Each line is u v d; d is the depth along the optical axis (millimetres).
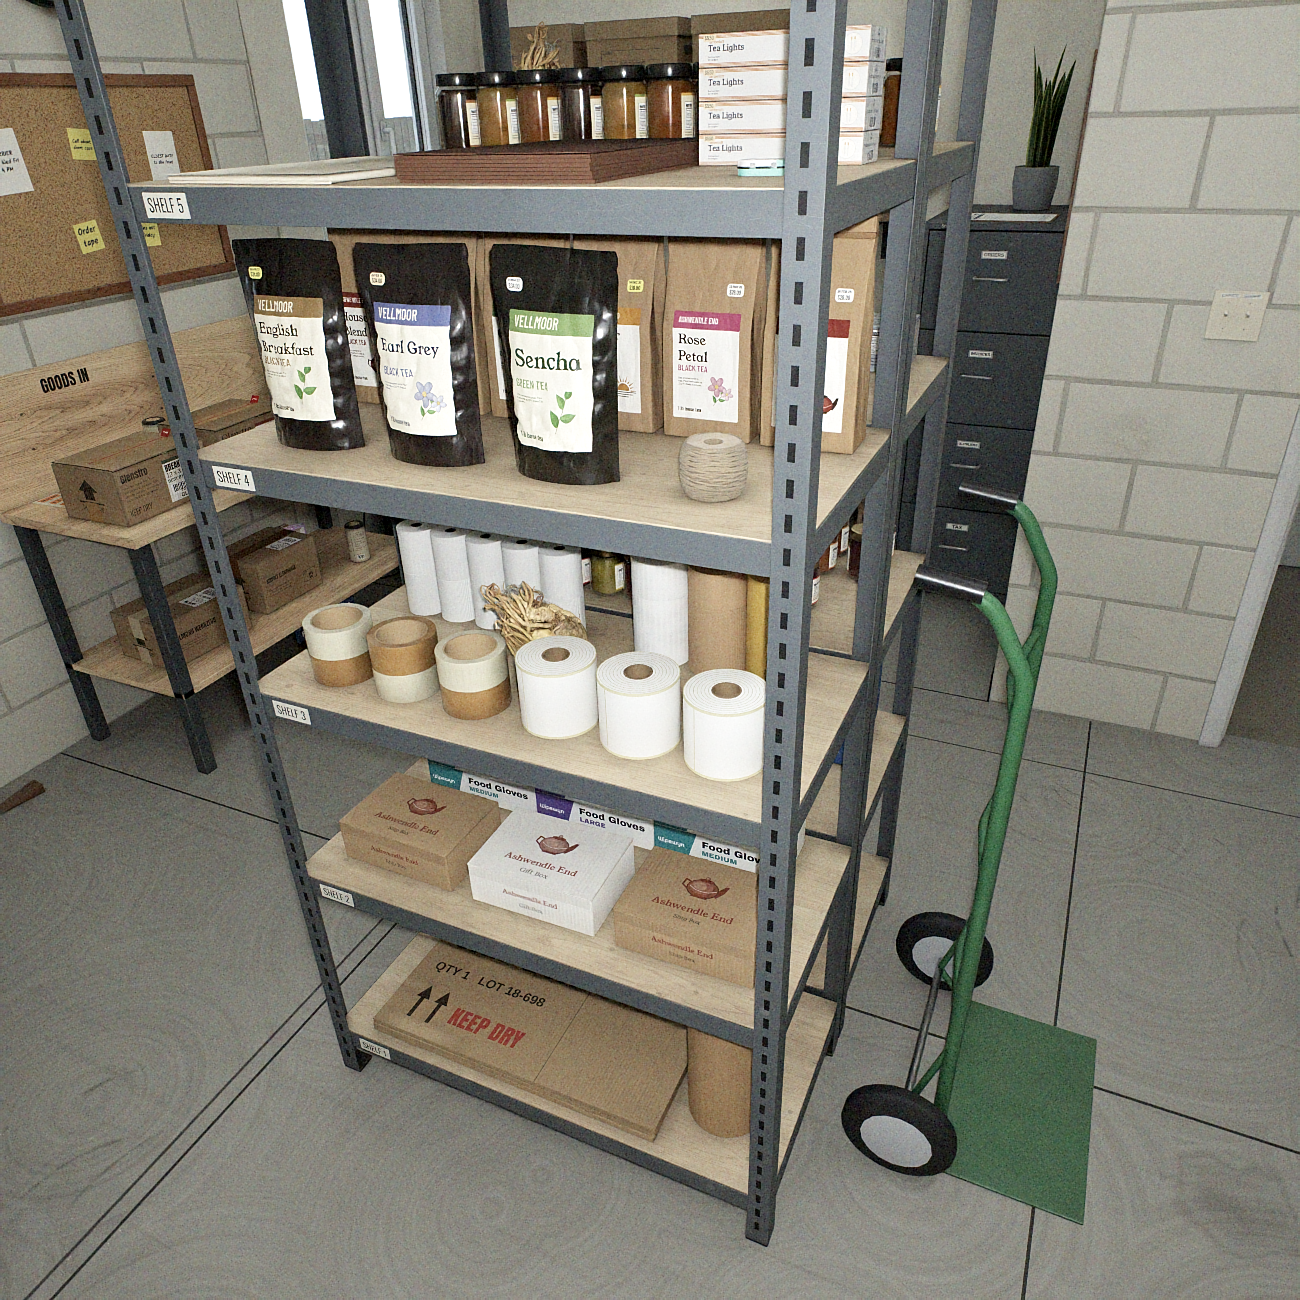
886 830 2273
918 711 3063
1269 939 2209
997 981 2127
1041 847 2498
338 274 1252
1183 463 2556
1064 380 2584
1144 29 2185
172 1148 1837
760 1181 1568
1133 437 2577
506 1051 1820
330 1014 2099
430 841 1668
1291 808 2605
